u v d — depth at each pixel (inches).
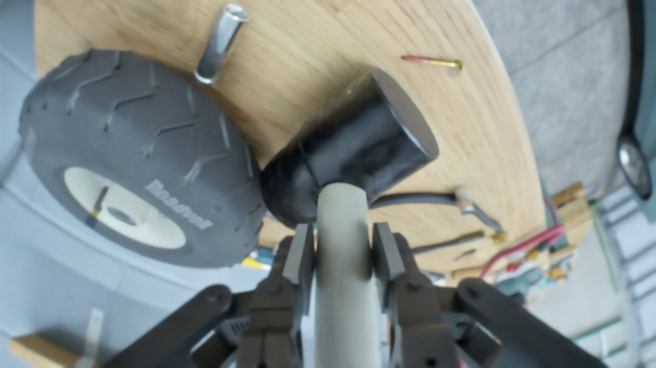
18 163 6.04
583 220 63.63
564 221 69.59
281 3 4.20
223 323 2.30
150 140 3.68
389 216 11.01
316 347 3.16
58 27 3.01
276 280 2.69
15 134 5.96
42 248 6.42
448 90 5.85
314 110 6.49
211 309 2.21
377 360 3.04
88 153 3.21
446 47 4.91
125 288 10.00
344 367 2.76
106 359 6.79
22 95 6.49
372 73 4.37
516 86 42.77
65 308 6.29
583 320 65.16
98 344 6.91
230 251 6.72
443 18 4.35
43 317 4.79
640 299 43.15
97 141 3.14
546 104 45.14
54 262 6.83
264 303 2.39
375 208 9.64
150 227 7.94
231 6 4.00
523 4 28.77
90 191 5.90
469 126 6.77
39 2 2.02
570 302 75.19
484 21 33.12
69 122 2.74
